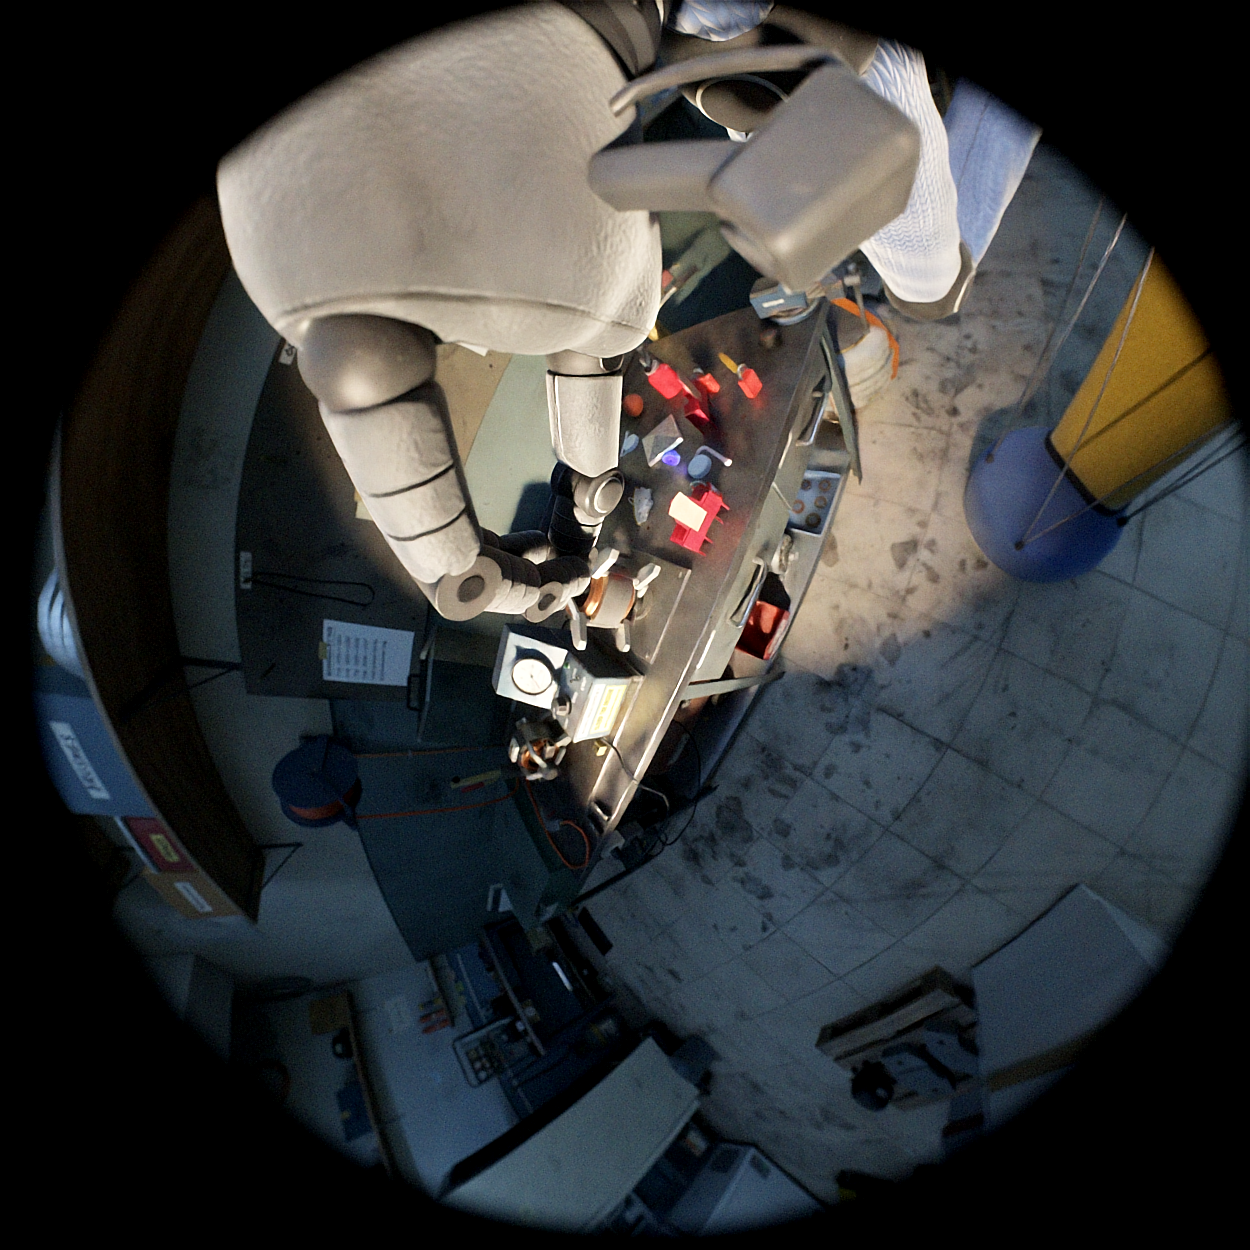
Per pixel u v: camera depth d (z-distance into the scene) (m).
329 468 0.428
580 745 0.675
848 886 0.764
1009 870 0.387
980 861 0.470
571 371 0.075
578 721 0.523
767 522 0.535
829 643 1.041
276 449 0.319
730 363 0.499
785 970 0.784
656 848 1.472
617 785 0.584
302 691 0.523
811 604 1.112
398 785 0.846
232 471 0.263
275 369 0.241
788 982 0.748
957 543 0.716
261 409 0.258
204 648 0.294
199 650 0.283
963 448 0.676
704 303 0.866
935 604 0.768
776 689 1.172
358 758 0.707
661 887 1.391
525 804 0.901
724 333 0.522
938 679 0.733
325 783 0.475
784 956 0.817
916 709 0.771
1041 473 0.402
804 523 0.989
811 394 0.473
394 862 0.907
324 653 0.553
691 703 1.008
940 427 0.732
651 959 1.310
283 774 0.410
